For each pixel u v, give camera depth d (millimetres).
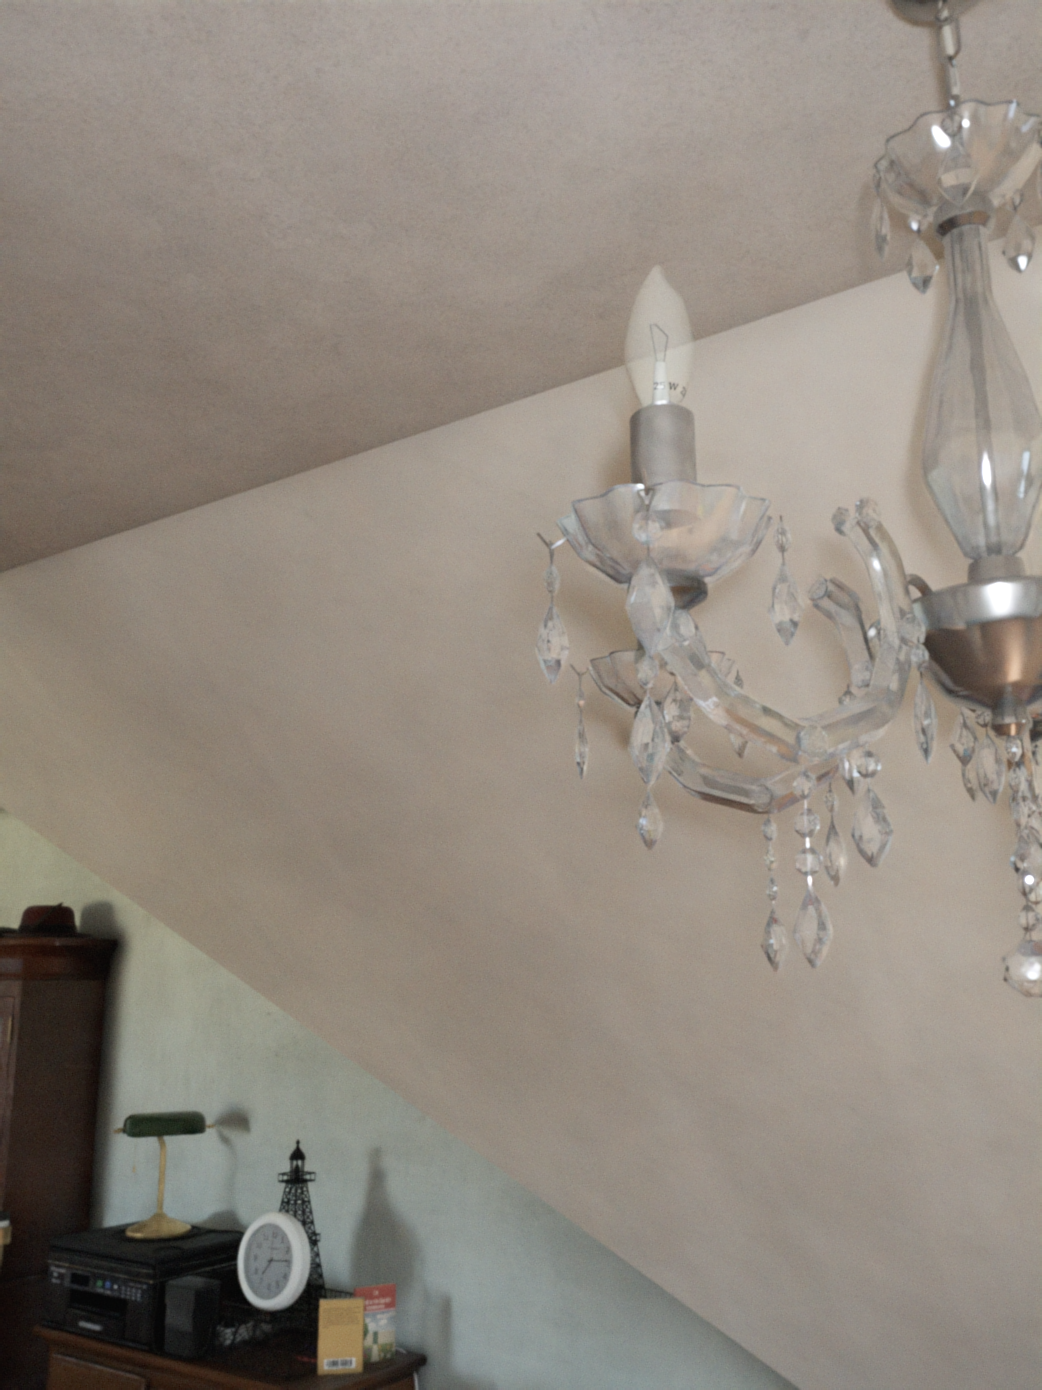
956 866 1578
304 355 1350
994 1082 1769
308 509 1691
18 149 1019
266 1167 3661
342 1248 3441
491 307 1256
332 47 909
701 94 958
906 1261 2097
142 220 1112
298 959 2355
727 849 1727
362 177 1054
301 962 2356
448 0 866
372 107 970
